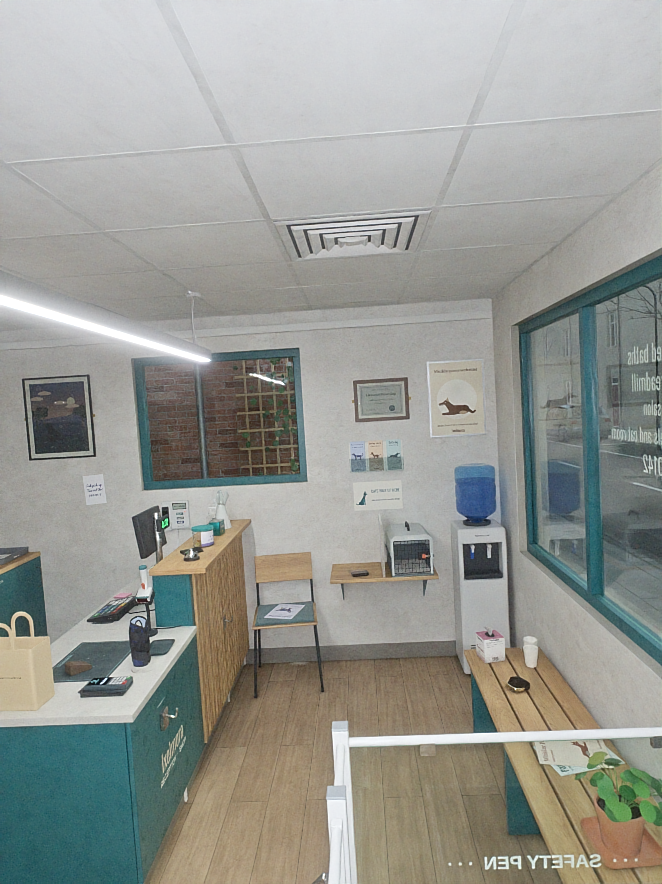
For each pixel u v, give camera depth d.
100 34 1.041
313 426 4.152
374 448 4.115
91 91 1.219
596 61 1.219
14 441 4.251
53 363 4.201
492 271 3.189
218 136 1.450
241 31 1.056
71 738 2.160
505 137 1.551
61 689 2.357
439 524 4.160
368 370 4.110
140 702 2.211
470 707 3.492
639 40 1.155
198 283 3.057
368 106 1.348
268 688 3.882
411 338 4.083
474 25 1.078
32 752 2.170
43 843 2.192
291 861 2.384
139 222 2.052
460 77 1.249
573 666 2.815
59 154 1.496
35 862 2.199
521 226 2.375
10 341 4.204
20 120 1.318
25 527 4.290
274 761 3.071
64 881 2.199
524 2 1.021
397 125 1.448
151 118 1.344
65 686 2.382
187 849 2.484
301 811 2.677
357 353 4.105
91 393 4.204
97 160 1.544
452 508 4.149
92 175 1.636
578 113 1.442
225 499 3.928
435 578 3.782
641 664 2.104
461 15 1.048
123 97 1.249
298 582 4.231
